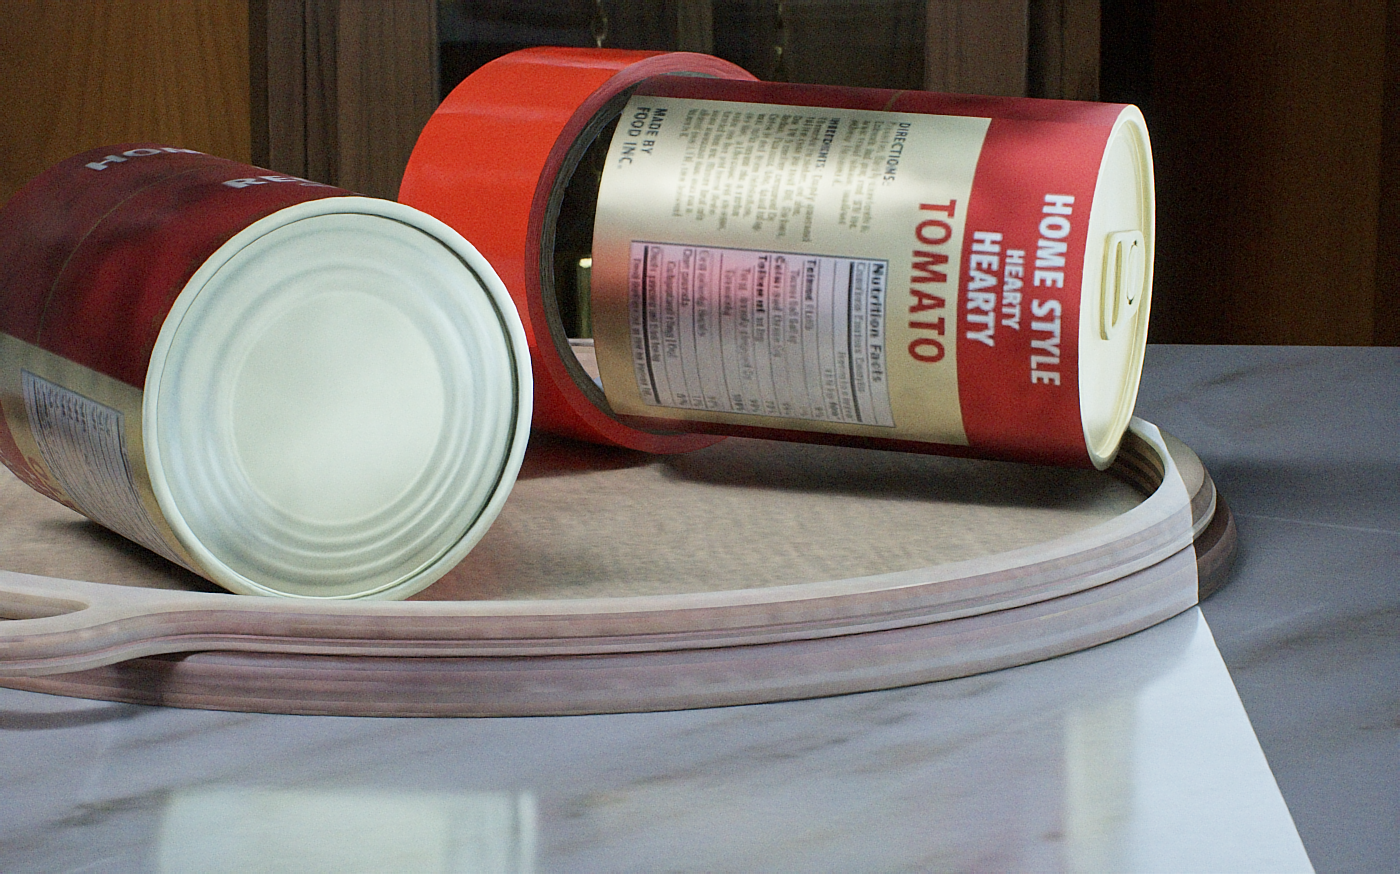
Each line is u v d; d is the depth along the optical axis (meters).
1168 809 0.601
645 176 0.812
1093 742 0.641
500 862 0.570
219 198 0.712
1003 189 0.790
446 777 0.617
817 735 0.645
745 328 0.806
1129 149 0.829
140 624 0.657
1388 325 1.842
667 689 0.660
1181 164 1.904
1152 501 0.760
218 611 0.662
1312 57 1.891
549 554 0.768
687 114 0.820
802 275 0.799
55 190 0.765
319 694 0.655
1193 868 0.569
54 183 0.769
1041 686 0.680
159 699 0.661
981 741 0.642
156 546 0.717
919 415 0.807
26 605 0.674
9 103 1.918
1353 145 1.899
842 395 0.809
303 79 1.648
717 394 0.819
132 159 0.766
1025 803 0.604
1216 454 0.908
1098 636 0.711
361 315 0.705
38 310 0.736
